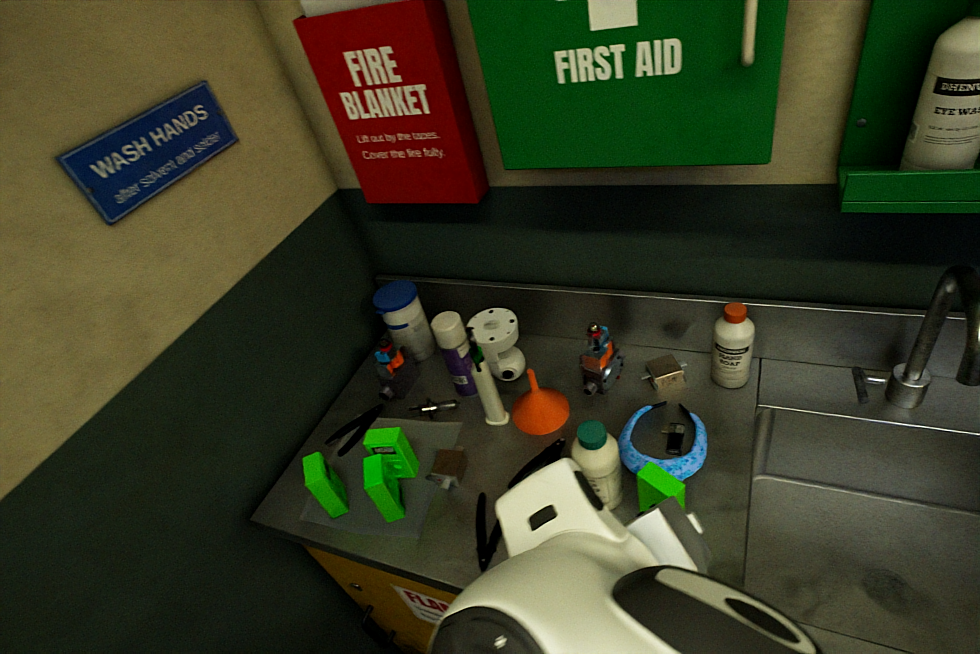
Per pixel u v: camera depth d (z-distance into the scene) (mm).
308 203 987
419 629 1137
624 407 924
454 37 772
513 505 379
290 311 972
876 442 834
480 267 1061
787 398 868
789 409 854
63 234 639
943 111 554
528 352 1072
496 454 908
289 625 1040
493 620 224
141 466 749
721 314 906
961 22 526
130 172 695
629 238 895
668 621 232
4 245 590
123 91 684
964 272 626
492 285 1056
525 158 703
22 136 596
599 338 901
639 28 554
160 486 777
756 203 779
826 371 891
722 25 526
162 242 748
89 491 691
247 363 897
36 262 618
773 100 555
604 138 647
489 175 910
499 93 655
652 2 534
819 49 628
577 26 573
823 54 630
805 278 830
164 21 722
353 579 1047
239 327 876
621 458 832
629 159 653
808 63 641
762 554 881
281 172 924
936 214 703
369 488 790
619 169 819
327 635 1145
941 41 535
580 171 845
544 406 914
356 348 1149
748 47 499
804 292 847
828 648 613
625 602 244
